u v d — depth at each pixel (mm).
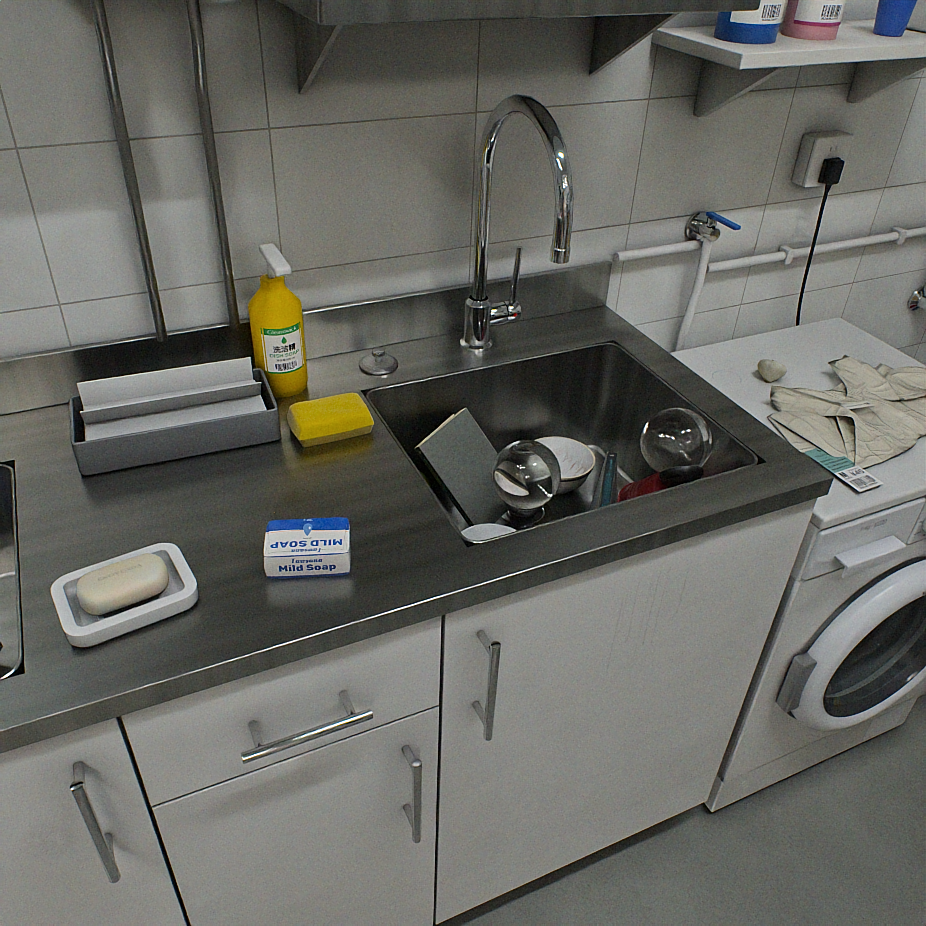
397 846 1149
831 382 1482
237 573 898
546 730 1146
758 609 1211
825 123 1475
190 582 854
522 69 1184
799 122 1449
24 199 1009
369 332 1300
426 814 1134
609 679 1142
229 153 1079
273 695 869
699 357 1540
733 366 1517
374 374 1249
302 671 868
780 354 1561
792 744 1582
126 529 949
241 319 1208
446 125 1182
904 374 1435
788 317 1721
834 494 1214
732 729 1404
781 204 1538
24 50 927
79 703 755
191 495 1003
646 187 1388
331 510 989
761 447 1129
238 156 1086
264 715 881
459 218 1272
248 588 880
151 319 1157
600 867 1528
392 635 897
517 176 1275
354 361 1281
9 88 941
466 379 1277
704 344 1658
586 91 1245
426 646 932
